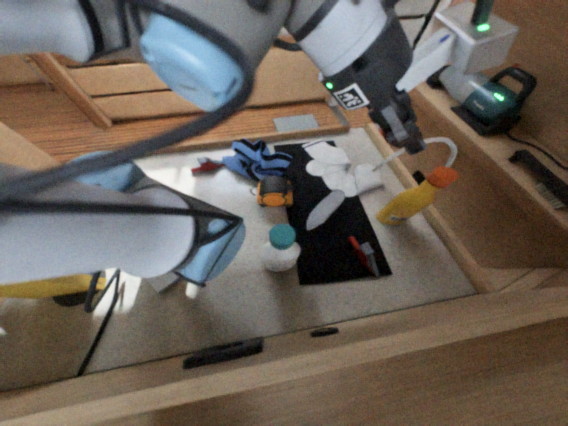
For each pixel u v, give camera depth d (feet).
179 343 1.055
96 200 0.371
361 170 1.676
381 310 1.137
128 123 6.010
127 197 0.458
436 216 1.381
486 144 2.043
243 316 1.121
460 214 3.003
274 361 0.550
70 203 0.265
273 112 6.299
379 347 0.566
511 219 2.413
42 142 5.572
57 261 0.320
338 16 0.485
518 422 0.557
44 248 0.293
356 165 1.716
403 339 0.576
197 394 0.514
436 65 0.600
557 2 1.794
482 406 0.574
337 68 0.589
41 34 0.400
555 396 0.585
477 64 0.511
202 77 0.373
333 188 1.563
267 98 6.087
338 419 0.560
